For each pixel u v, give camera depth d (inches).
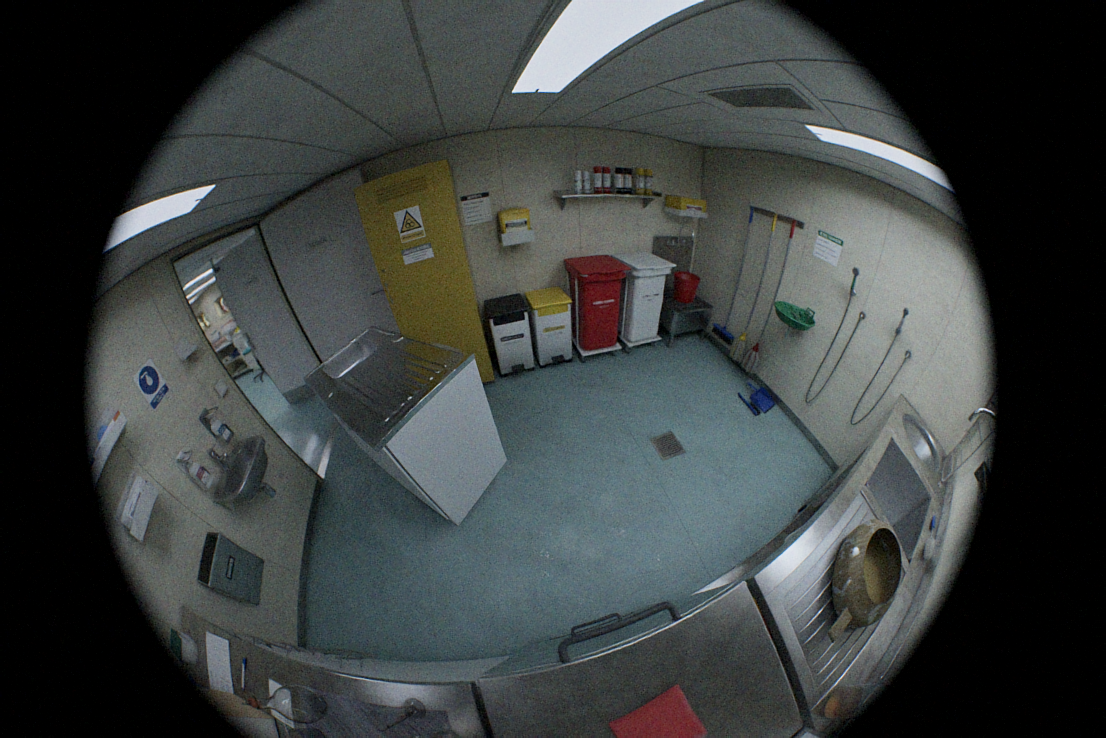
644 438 71.13
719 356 94.76
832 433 49.94
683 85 20.36
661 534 51.04
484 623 40.25
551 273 89.41
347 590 42.65
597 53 15.31
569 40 12.69
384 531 55.53
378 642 34.47
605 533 53.33
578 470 66.21
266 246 47.59
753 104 18.06
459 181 61.98
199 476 21.27
